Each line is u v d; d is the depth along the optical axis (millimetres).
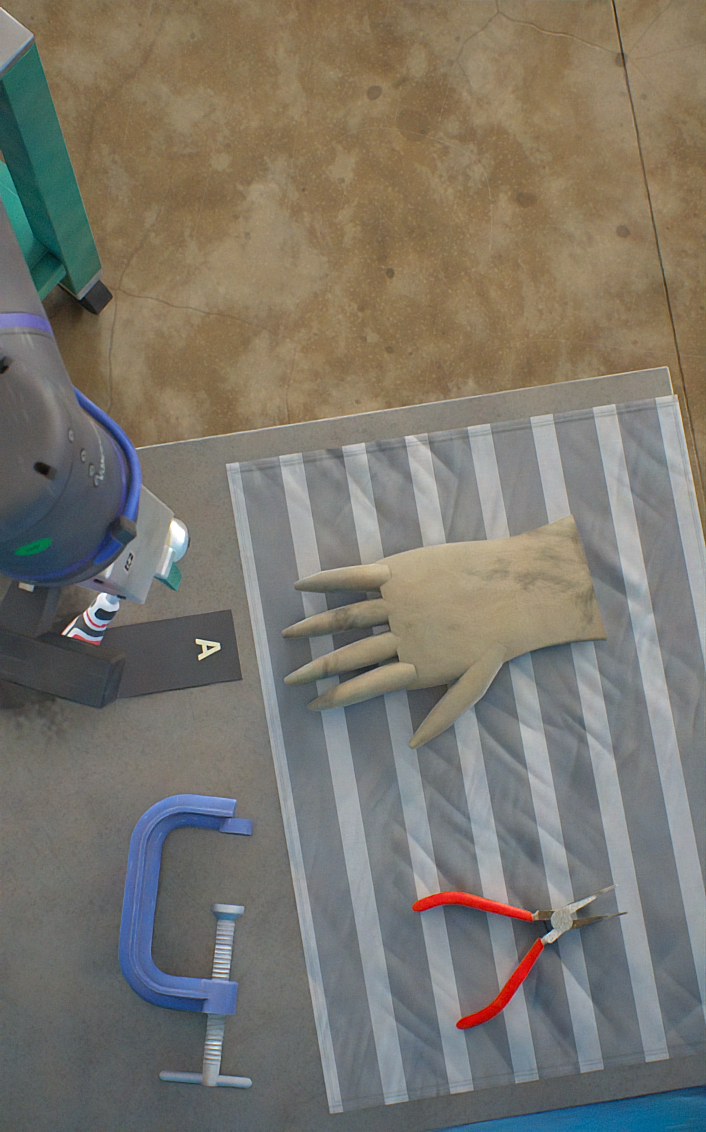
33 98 2082
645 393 1881
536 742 1841
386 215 2736
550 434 1874
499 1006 1805
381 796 1834
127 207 2733
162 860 1826
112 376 2706
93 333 2712
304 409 2704
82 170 2738
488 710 1844
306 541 1860
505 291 2726
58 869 1824
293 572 1857
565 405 1879
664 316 2725
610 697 1847
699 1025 1814
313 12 2767
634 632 1854
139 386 2705
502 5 2772
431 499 1866
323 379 2709
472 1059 1808
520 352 2717
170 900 1822
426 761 1838
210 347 2712
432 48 2764
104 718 1840
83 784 1833
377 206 2737
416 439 1872
